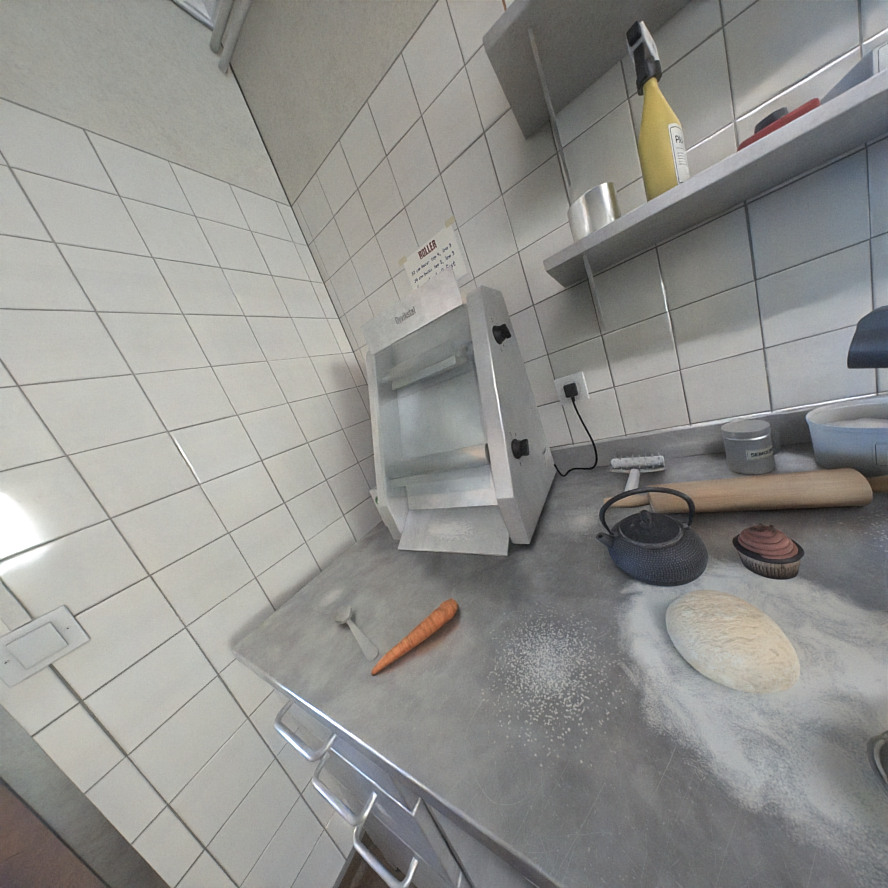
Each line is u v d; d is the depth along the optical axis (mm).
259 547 766
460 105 697
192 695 611
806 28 445
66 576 512
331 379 1060
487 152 704
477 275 823
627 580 434
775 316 569
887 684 245
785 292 552
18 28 594
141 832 526
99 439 574
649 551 402
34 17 616
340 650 504
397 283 959
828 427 474
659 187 465
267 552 779
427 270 888
